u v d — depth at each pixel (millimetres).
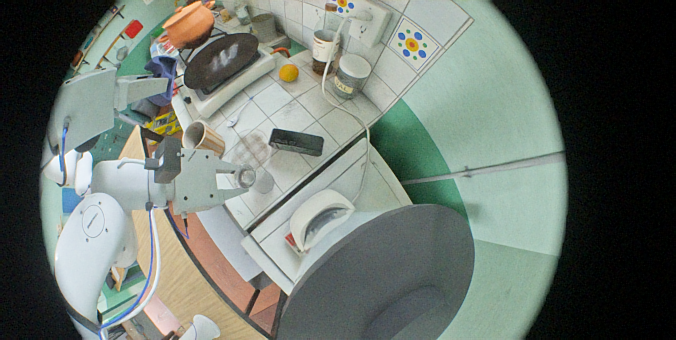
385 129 495
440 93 212
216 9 415
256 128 439
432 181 428
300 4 251
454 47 97
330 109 443
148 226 386
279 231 419
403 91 302
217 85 363
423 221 56
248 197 432
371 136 606
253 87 445
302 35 397
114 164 92
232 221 1011
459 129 222
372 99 430
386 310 52
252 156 437
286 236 373
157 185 147
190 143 347
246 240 418
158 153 119
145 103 1000
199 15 210
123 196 103
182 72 379
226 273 1244
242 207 431
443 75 171
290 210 421
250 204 431
